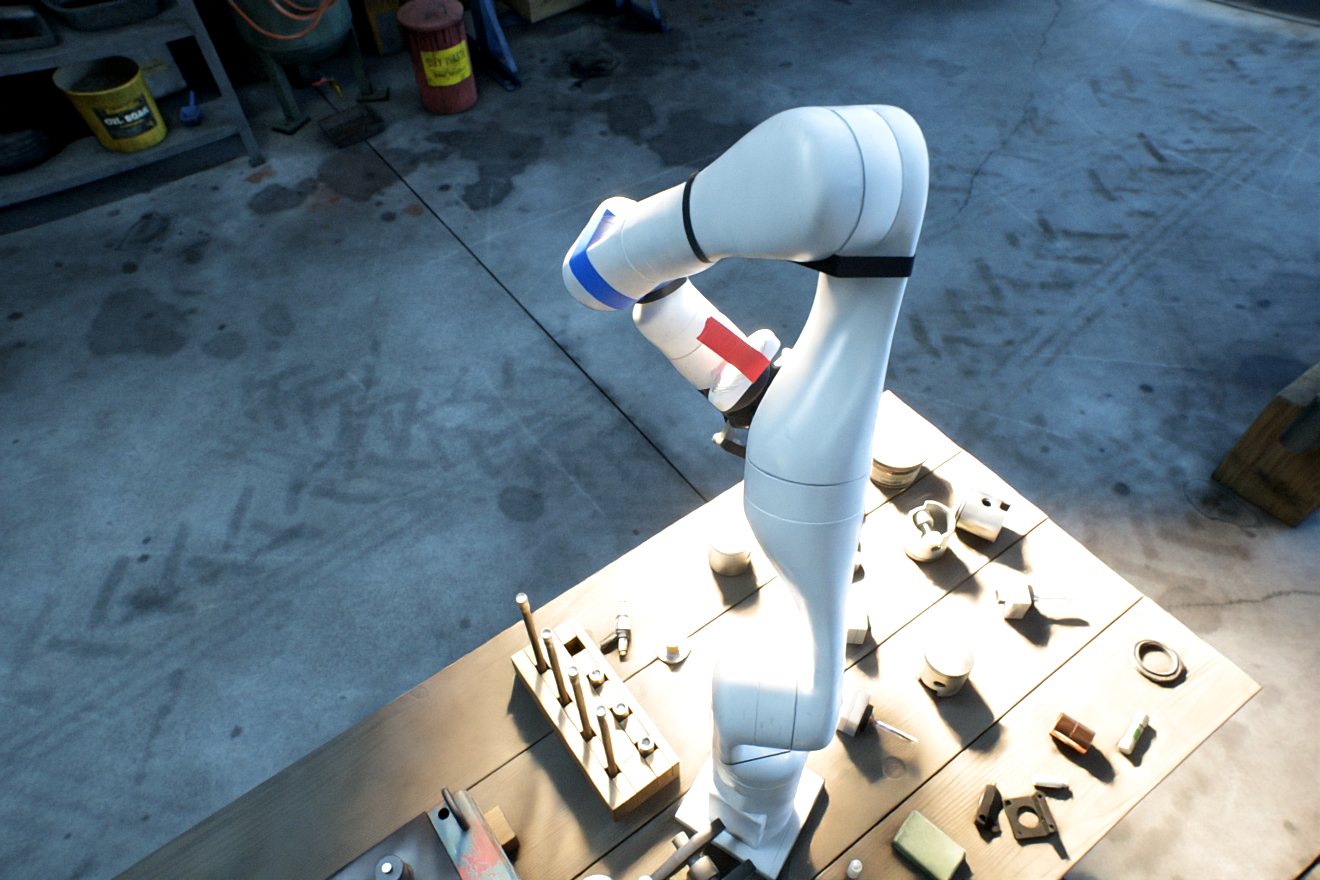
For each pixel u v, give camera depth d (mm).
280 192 3112
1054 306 2622
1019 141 3161
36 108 2972
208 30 3397
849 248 548
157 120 3004
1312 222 2810
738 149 555
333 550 2164
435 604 2060
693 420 2390
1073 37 3600
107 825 1778
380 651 1990
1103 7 3736
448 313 2691
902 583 1149
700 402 2430
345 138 3251
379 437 2388
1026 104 3309
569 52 3671
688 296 854
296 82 3561
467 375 2524
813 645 688
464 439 2374
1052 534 1189
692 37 3717
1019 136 3180
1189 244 2776
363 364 2565
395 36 3673
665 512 2202
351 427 2413
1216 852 1684
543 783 1003
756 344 862
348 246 2910
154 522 2235
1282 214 2843
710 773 914
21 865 1748
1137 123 3202
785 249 539
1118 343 2518
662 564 1179
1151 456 2263
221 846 974
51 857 1751
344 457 2348
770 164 524
